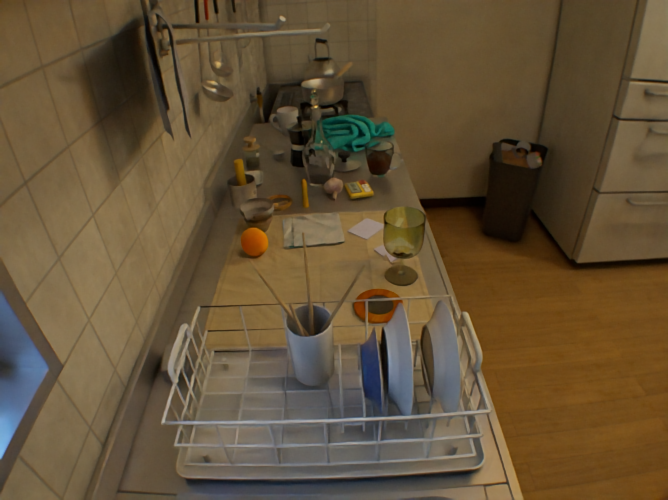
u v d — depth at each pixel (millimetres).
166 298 850
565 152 2280
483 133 2605
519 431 1531
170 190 917
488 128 2586
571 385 1676
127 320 694
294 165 1470
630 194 1992
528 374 1743
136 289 735
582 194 2137
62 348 510
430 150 2672
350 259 1022
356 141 1532
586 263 2286
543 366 1770
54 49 501
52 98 503
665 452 1377
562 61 2208
